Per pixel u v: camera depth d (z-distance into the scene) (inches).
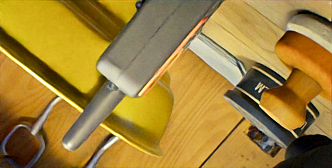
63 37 14.10
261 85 22.17
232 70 29.12
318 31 11.67
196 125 34.47
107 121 15.15
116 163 36.10
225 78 34.08
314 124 26.32
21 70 39.18
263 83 22.14
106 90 13.55
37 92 38.58
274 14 14.63
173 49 11.79
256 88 22.27
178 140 34.79
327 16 11.56
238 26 19.62
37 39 13.89
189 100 34.76
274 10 14.29
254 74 22.68
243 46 22.41
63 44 14.11
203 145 34.21
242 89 22.78
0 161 39.14
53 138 37.85
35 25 13.88
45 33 13.95
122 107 15.40
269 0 13.82
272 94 12.55
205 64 34.60
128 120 15.75
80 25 14.30
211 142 34.05
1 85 39.65
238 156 33.39
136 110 15.84
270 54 19.72
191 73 34.87
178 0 11.65
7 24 13.74
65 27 14.13
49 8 14.01
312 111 22.02
